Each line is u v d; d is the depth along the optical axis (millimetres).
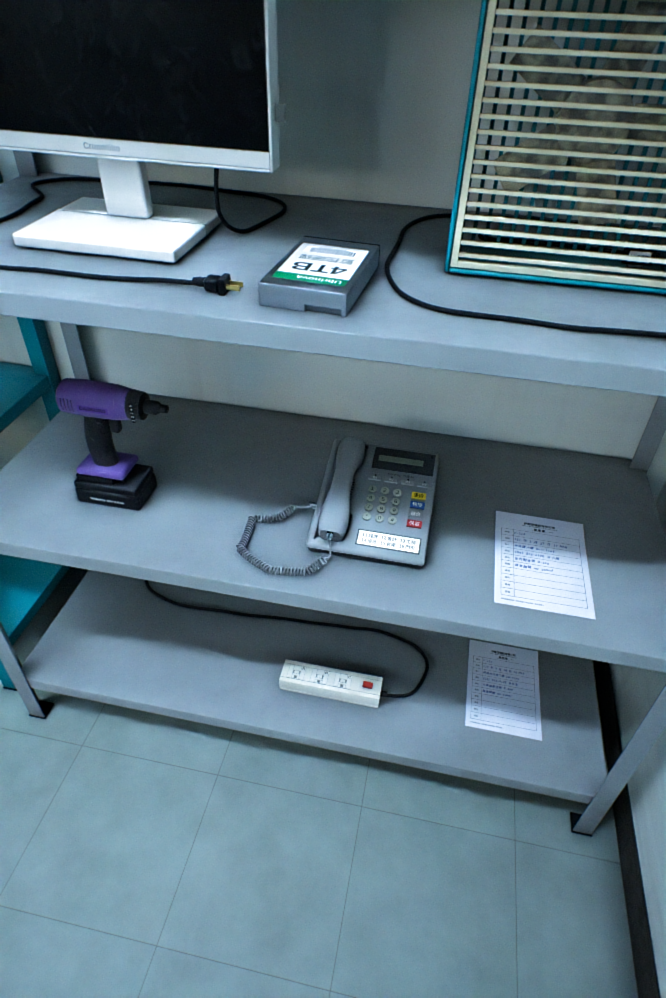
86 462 1061
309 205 1008
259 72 701
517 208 731
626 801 1200
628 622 925
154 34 698
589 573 999
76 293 716
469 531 1065
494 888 1147
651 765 1127
